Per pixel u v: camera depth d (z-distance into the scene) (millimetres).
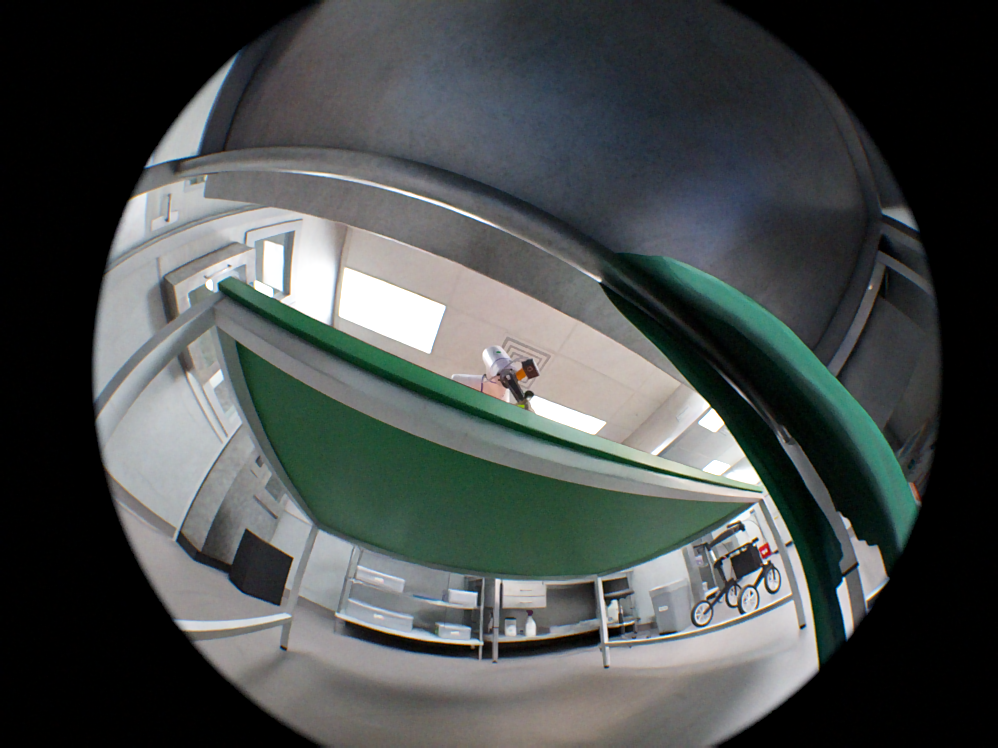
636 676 429
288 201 171
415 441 320
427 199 125
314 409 291
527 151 178
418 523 547
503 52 96
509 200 124
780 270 216
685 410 2554
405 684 364
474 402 286
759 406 232
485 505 442
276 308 208
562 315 2267
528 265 253
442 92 128
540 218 130
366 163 98
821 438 53
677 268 95
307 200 179
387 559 1800
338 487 458
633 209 209
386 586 1259
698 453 3827
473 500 429
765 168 130
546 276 260
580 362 2579
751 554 973
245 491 869
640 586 1864
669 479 381
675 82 94
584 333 2376
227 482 697
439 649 1138
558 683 538
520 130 163
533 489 398
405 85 114
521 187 202
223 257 469
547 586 2173
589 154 177
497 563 861
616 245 235
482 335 2393
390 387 248
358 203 197
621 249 238
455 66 106
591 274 155
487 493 408
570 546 672
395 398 241
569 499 428
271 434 353
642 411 3042
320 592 1113
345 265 1886
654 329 168
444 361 2571
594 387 2784
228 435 861
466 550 711
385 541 766
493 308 2228
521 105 144
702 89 87
